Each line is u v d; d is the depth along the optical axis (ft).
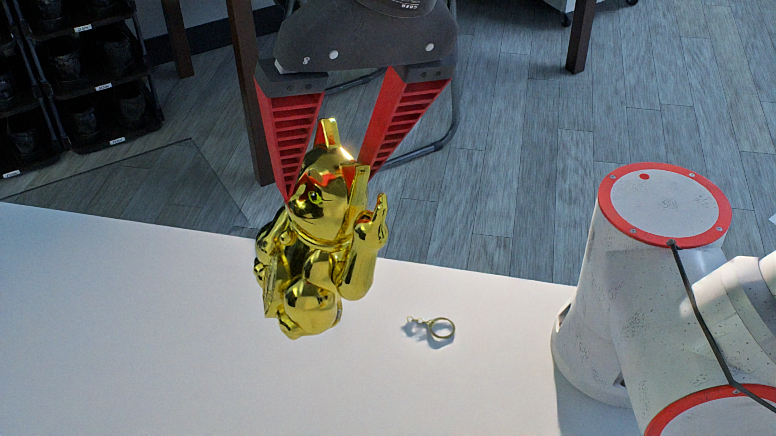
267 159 6.913
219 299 2.942
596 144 7.517
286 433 2.502
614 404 2.559
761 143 7.498
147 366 2.710
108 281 3.020
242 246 3.159
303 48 1.451
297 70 1.488
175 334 2.816
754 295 1.826
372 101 8.128
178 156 7.451
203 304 2.924
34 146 7.189
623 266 2.193
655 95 8.150
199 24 8.732
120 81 7.193
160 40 8.570
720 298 1.881
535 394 2.603
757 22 9.317
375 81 8.422
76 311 2.905
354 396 2.606
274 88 1.497
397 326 2.832
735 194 6.932
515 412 2.551
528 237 6.544
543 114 7.911
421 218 6.740
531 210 6.802
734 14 9.476
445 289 2.967
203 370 2.694
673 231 2.179
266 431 2.508
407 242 6.516
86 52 7.585
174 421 2.541
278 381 2.655
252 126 6.619
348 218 1.789
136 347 2.774
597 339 2.496
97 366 2.712
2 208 3.355
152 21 8.424
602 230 2.277
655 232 2.177
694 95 8.142
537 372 2.671
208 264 3.084
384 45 1.539
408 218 6.742
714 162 7.283
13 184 7.160
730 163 7.269
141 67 7.360
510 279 3.003
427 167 7.277
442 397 2.599
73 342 2.794
